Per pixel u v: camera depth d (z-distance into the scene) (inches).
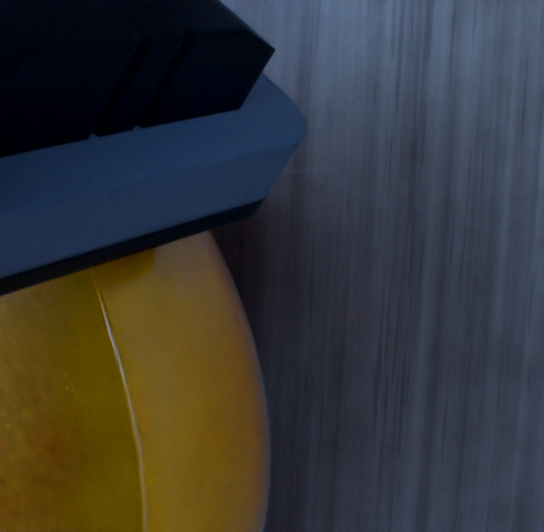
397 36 4.50
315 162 4.65
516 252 4.39
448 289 4.49
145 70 3.03
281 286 4.74
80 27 2.83
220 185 3.39
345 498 4.70
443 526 4.56
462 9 4.40
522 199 4.37
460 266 4.47
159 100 3.18
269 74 4.70
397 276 4.56
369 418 4.64
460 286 4.48
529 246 4.37
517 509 4.45
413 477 4.59
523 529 4.45
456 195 4.46
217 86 3.36
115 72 2.94
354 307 4.64
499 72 4.37
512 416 4.44
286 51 4.67
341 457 4.70
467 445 4.51
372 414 4.64
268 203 4.74
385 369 4.61
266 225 4.75
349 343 4.65
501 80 4.37
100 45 2.81
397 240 4.55
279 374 4.77
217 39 3.18
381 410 4.62
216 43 3.19
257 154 3.42
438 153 4.47
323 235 4.66
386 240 4.57
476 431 4.49
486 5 4.37
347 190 4.61
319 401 4.71
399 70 4.51
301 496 4.77
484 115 4.40
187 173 3.19
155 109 3.20
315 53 4.62
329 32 4.60
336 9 4.58
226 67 3.32
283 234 4.72
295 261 4.71
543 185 4.34
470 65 4.41
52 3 2.85
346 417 4.68
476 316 4.46
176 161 3.19
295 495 4.78
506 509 4.47
